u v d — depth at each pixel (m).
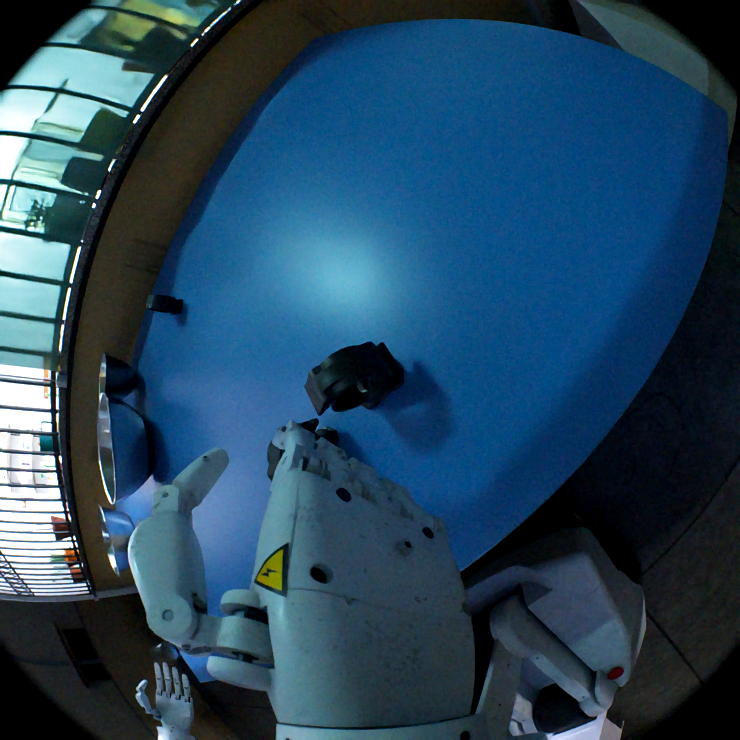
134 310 0.756
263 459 0.329
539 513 0.797
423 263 0.240
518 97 0.192
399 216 0.256
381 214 0.267
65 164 0.320
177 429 0.471
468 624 0.077
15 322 0.416
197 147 0.580
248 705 1.687
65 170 0.329
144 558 0.066
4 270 0.325
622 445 0.681
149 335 0.608
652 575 0.528
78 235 0.456
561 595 0.427
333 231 0.298
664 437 0.603
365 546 0.085
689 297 0.125
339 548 0.078
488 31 0.202
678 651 0.304
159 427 0.528
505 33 0.189
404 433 0.238
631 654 0.284
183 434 0.455
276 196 0.366
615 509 0.663
